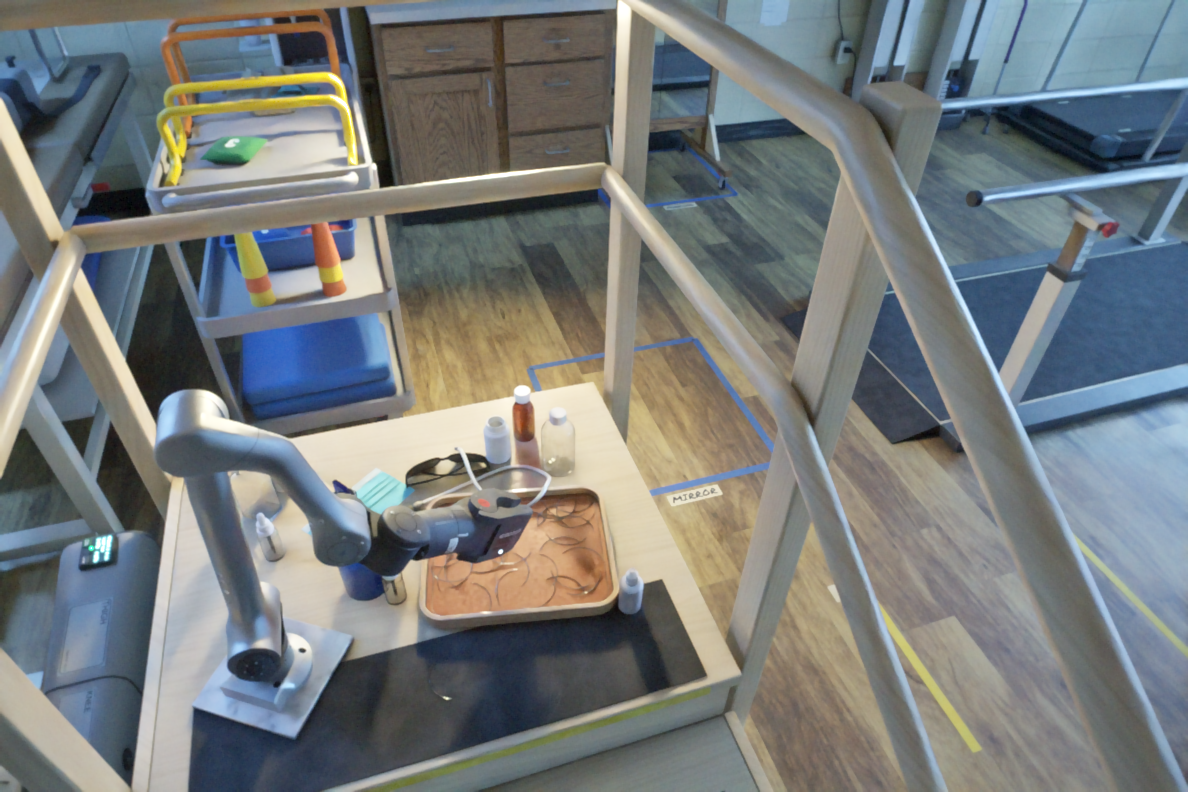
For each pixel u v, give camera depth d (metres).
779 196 3.653
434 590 1.159
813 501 0.768
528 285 2.990
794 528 0.924
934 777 0.679
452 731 1.003
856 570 0.740
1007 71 4.452
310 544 1.239
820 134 0.631
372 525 0.937
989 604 1.887
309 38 2.976
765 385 0.823
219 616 1.131
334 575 1.193
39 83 2.496
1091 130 4.012
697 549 2.005
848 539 0.752
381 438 1.435
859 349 0.750
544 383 2.524
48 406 1.695
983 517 2.108
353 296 1.904
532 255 3.171
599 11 2.951
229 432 0.755
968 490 2.187
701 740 1.155
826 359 0.757
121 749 1.145
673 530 2.053
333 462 1.384
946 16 4.050
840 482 2.202
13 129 0.965
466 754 0.982
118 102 2.543
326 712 1.019
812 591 1.909
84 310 1.096
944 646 1.794
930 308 0.549
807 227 3.414
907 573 1.957
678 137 4.057
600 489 1.346
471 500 1.066
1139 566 1.985
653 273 3.079
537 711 1.027
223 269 2.059
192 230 1.081
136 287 2.538
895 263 0.571
